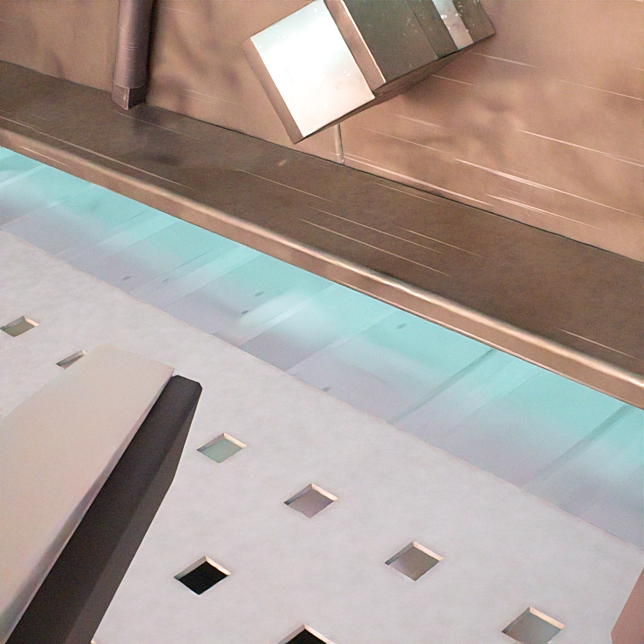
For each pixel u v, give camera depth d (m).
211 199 0.499
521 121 0.431
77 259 0.599
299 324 0.502
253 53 0.434
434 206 0.470
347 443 0.349
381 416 0.464
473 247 0.438
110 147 0.561
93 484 0.056
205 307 0.550
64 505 0.053
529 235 0.441
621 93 0.393
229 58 0.540
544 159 0.430
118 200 0.659
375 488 0.330
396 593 0.295
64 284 0.451
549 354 0.382
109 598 0.060
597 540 0.302
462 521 0.315
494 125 0.441
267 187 0.502
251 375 0.385
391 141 0.486
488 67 0.431
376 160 0.498
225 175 0.517
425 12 0.411
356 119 0.496
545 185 0.435
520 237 0.441
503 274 0.420
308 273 0.565
